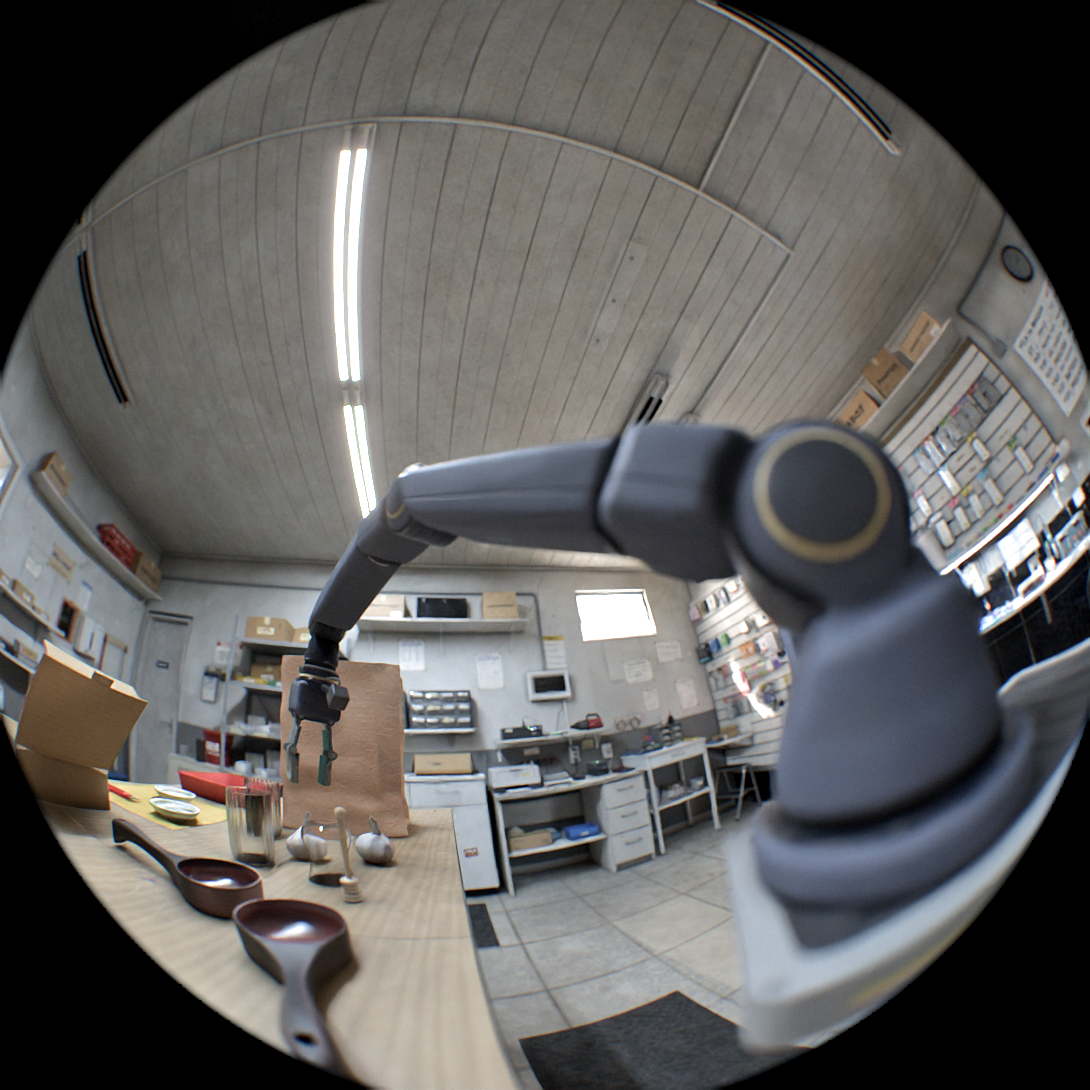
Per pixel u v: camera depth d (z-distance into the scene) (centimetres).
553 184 88.6
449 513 24.7
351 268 99.3
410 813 70.9
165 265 58.9
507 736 237.4
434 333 140.8
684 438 14.5
